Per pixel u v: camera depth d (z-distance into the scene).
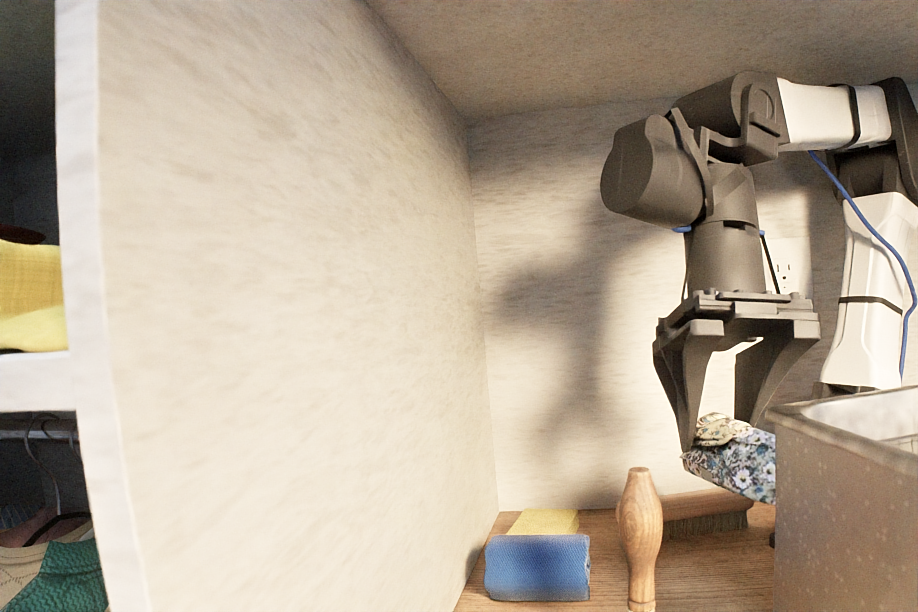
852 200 0.518
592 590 0.488
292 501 0.249
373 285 0.367
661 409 0.666
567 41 0.476
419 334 0.453
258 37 0.244
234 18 0.225
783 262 0.623
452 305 0.562
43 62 0.511
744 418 0.413
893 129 0.493
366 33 0.378
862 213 0.526
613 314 0.671
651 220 0.394
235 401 0.216
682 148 0.388
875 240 0.509
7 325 0.220
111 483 0.158
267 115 0.251
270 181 0.252
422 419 0.443
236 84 0.227
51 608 0.418
